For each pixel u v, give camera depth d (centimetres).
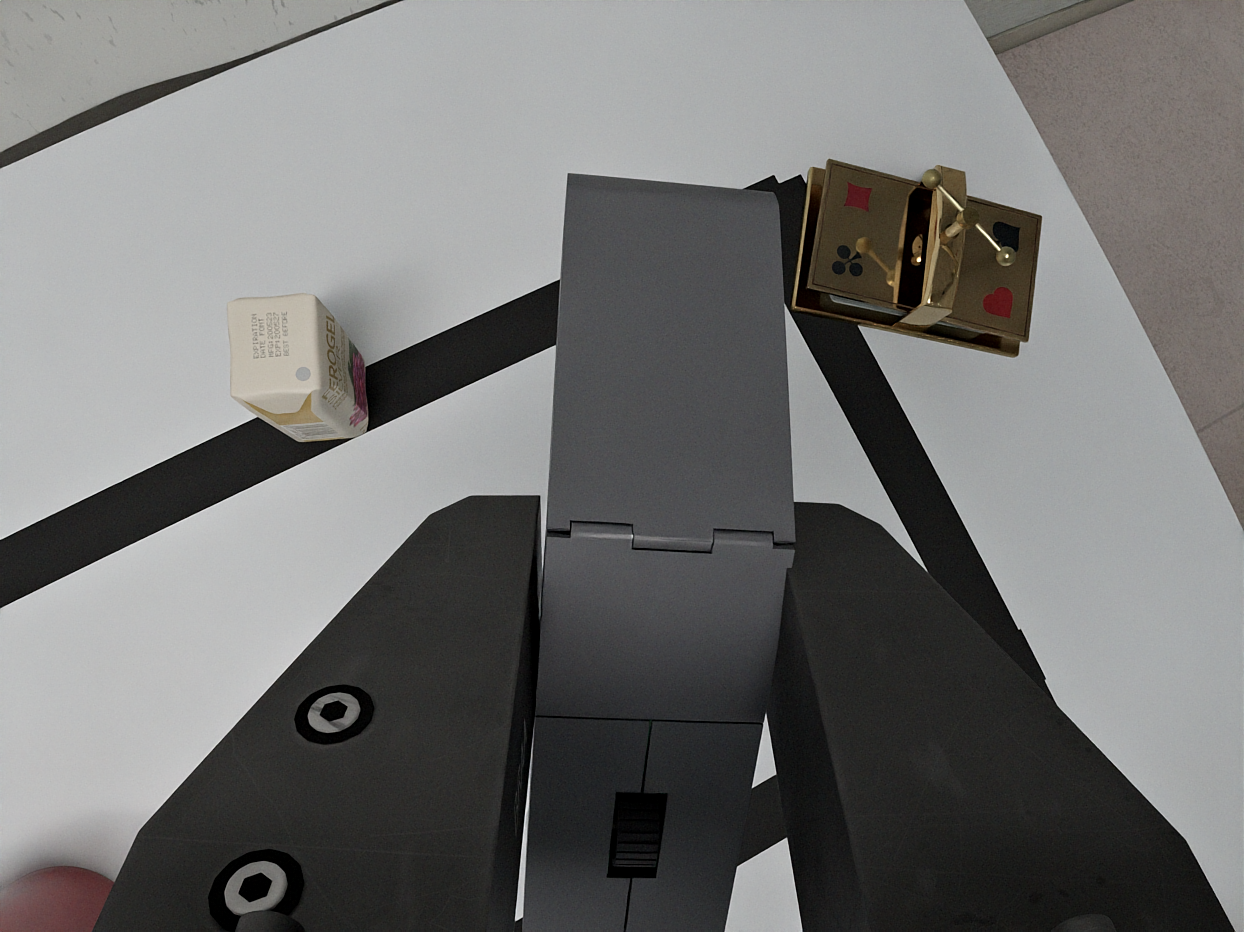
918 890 8.0
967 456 46.7
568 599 11.8
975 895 8.0
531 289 45.1
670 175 46.6
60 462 41.5
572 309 12.6
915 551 45.8
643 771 14.0
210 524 42.0
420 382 43.9
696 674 12.4
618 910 13.8
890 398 46.6
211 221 43.6
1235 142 144.4
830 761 9.3
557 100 46.3
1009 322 45.6
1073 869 8.2
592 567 11.6
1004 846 8.4
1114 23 144.2
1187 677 46.8
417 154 45.2
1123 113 142.3
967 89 49.2
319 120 44.8
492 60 46.2
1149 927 7.7
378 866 8.0
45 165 42.9
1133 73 143.4
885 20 49.1
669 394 12.3
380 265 44.3
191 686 41.1
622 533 11.5
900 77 48.8
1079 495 47.2
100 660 40.7
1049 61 141.7
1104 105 142.0
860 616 11.1
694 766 12.9
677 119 47.0
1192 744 46.5
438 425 43.8
